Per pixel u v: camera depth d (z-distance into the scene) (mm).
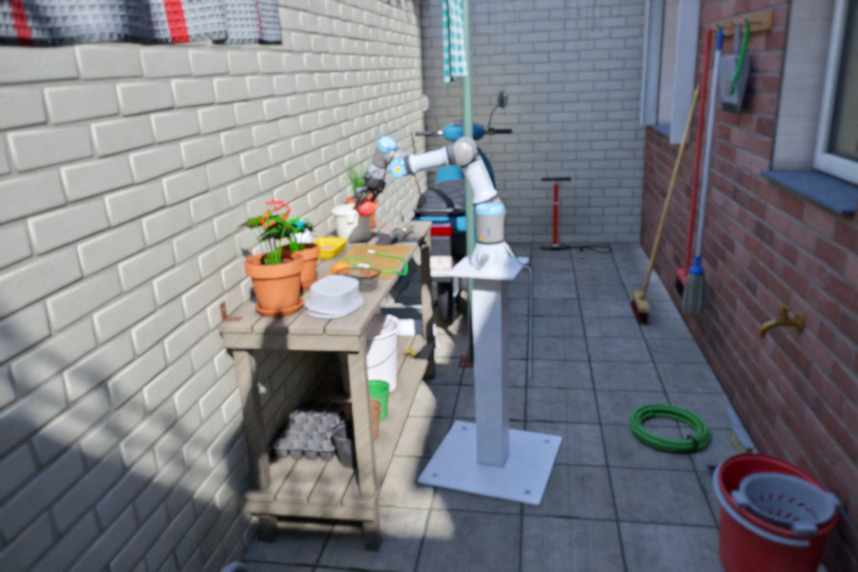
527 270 4791
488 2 4989
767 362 2396
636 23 4872
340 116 3034
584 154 5225
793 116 2329
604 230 5387
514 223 5487
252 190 2103
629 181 5234
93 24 435
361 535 2134
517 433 2654
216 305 1868
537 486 2316
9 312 1134
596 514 2179
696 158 3208
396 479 2416
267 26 743
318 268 2362
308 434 2279
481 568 1969
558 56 5028
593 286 4385
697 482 2319
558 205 5385
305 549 2081
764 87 2450
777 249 2307
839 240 1835
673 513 2167
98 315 1365
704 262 3305
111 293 1408
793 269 2162
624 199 5284
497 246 2198
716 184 3093
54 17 419
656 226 4645
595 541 2059
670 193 3584
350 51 3187
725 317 2935
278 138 2312
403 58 4461
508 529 2129
